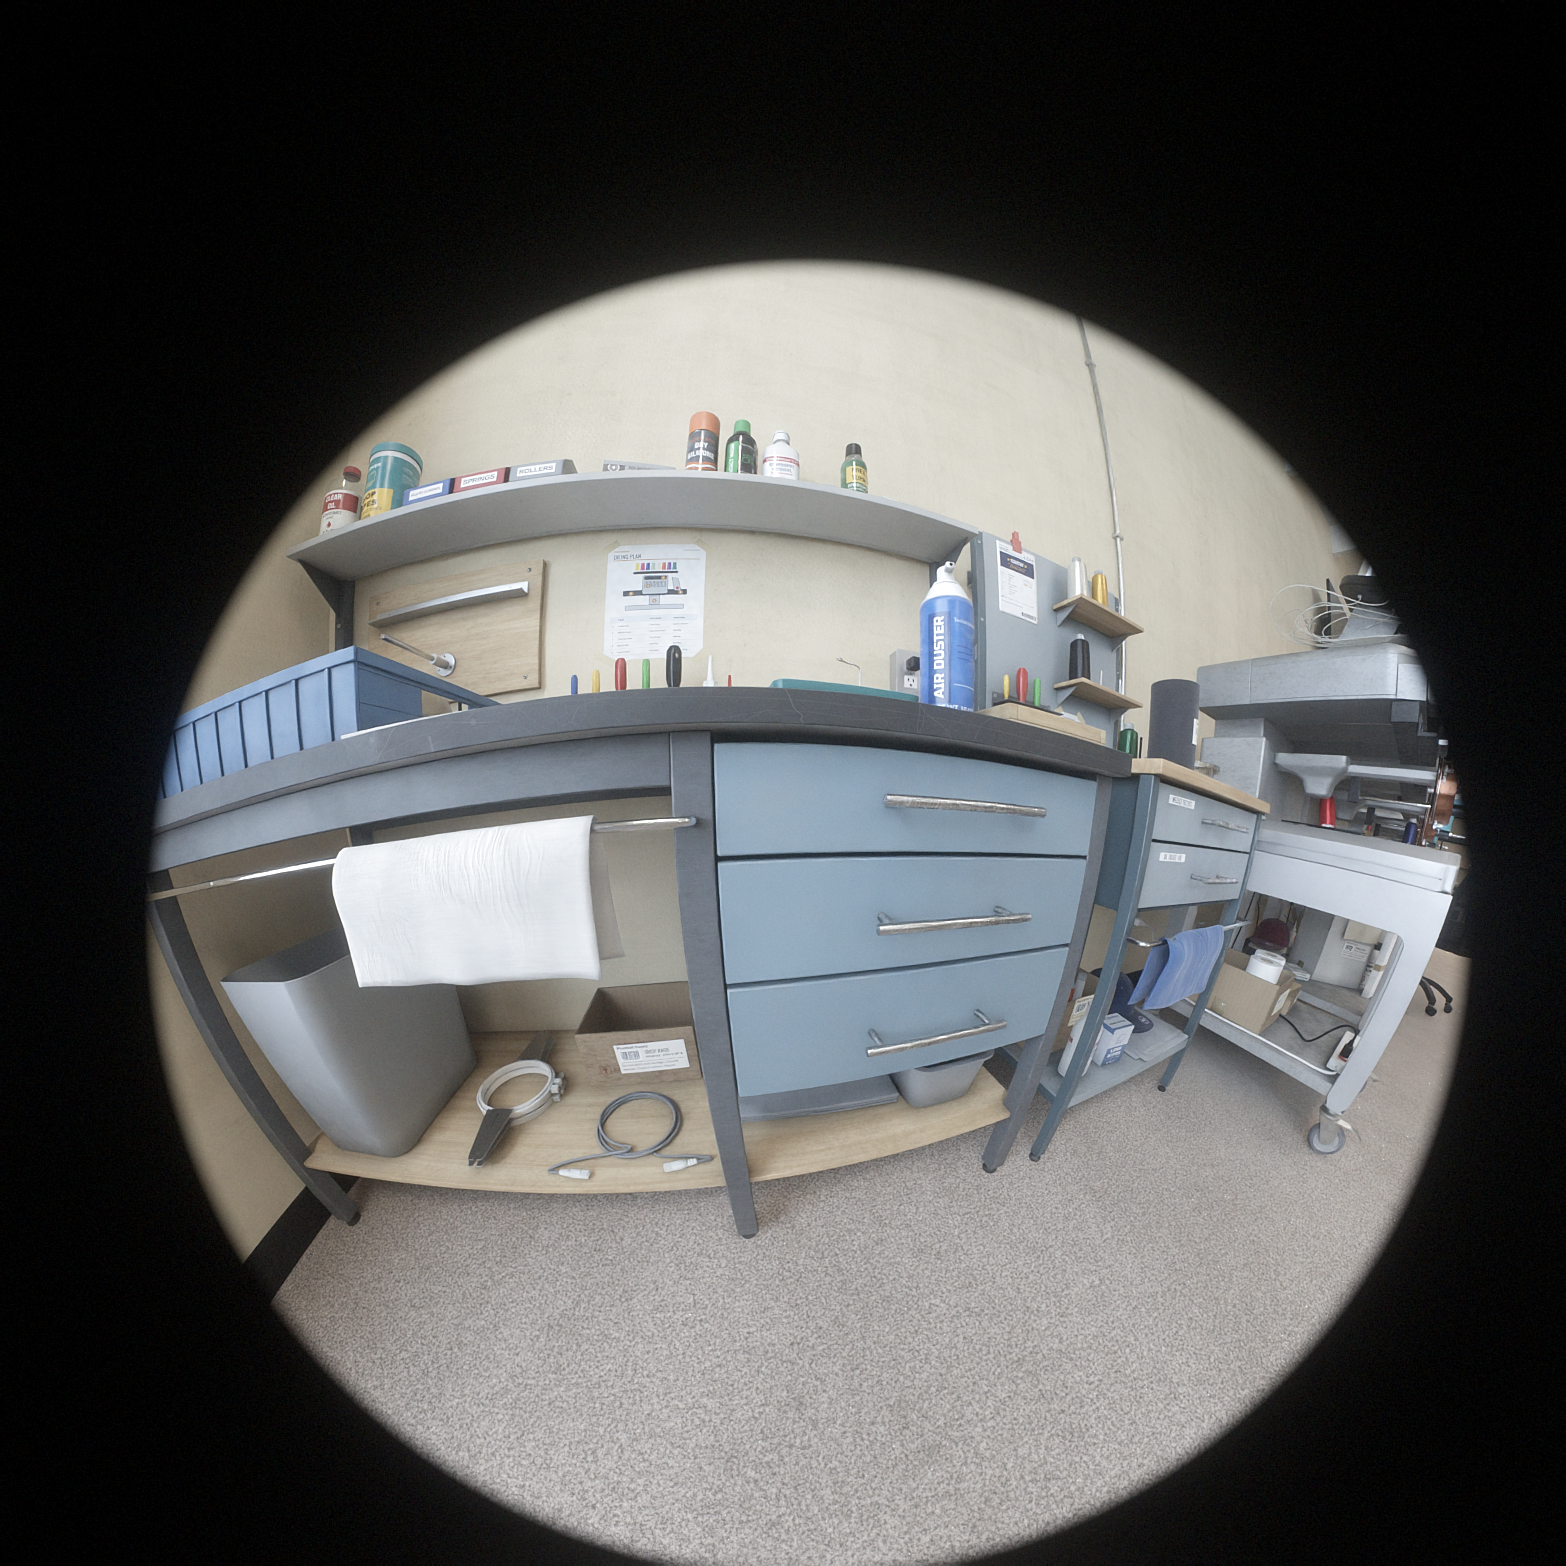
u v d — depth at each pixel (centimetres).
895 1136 59.1
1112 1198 55.7
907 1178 69.0
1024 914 39.6
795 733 33.9
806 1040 42.9
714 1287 46.7
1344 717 41.6
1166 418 55.7
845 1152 56.2
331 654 18.3
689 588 61.7
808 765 33.2
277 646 29.6
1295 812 75.5
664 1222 57.6
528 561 49.6
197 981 20.0
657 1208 60.4
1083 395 52.0
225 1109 23.1
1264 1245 34.5
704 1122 61.7
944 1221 58.4
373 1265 32.7
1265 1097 68.1
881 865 38.1
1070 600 68.4
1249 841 56.8
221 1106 22.5
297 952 38.1
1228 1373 19.8
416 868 23.7
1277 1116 60.7
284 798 20.0
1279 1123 58.4
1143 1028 79.1
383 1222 40.6
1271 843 62.3
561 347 29.3
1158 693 51.2
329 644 41.3
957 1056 50.2
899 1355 36.3
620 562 56.2
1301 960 101.2
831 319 37.5
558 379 33.5
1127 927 50.1
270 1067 33.6
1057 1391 27.2
